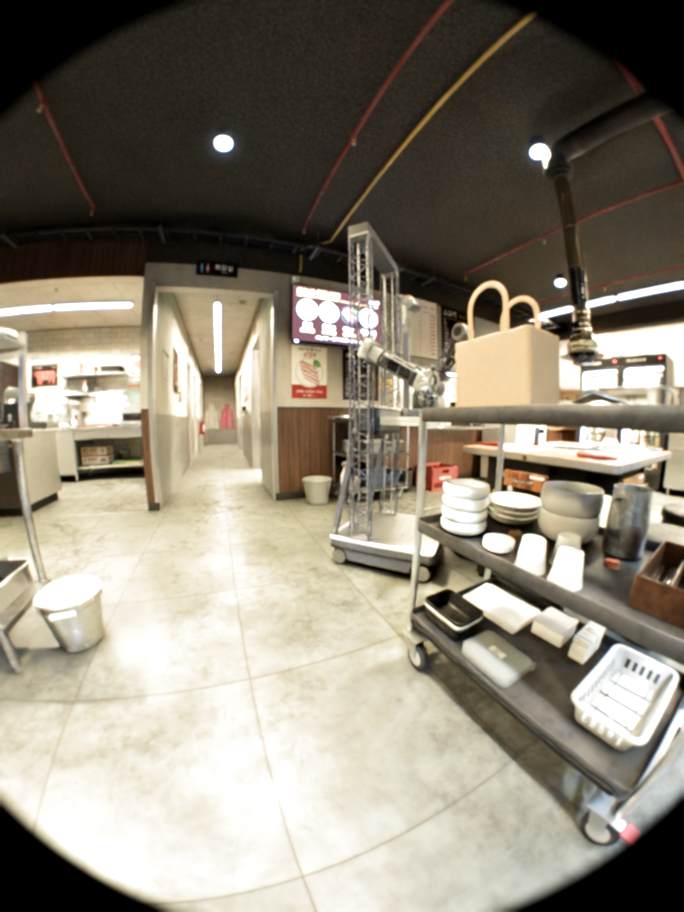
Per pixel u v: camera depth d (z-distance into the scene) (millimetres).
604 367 3516
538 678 587
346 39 754
